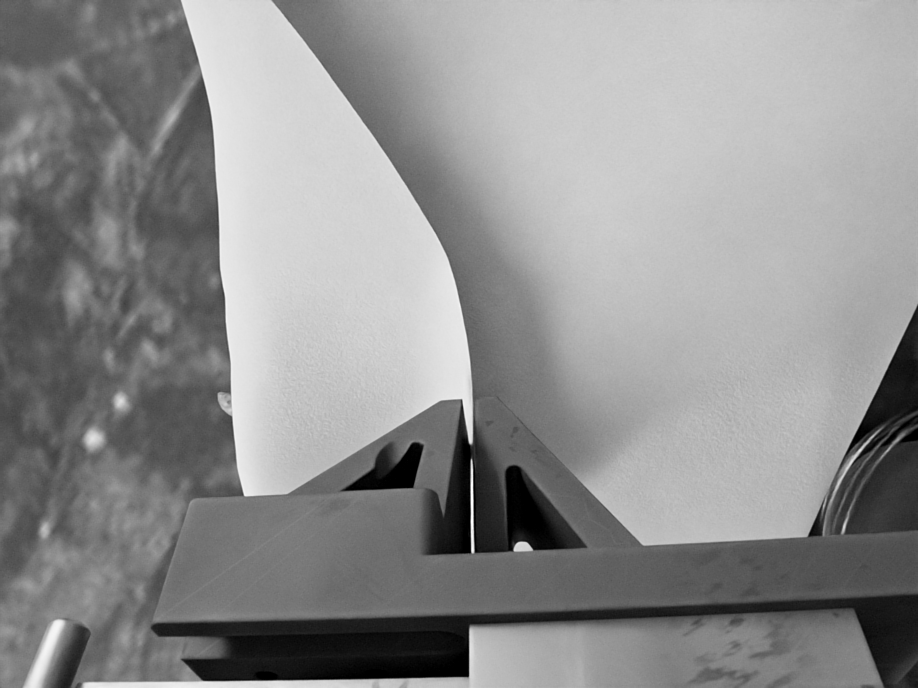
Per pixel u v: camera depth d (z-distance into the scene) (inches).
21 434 6.89
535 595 2.90
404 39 6.44
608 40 6.04
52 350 6.81
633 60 5.96
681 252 5.64
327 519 3.28
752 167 5.57
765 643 2.75
